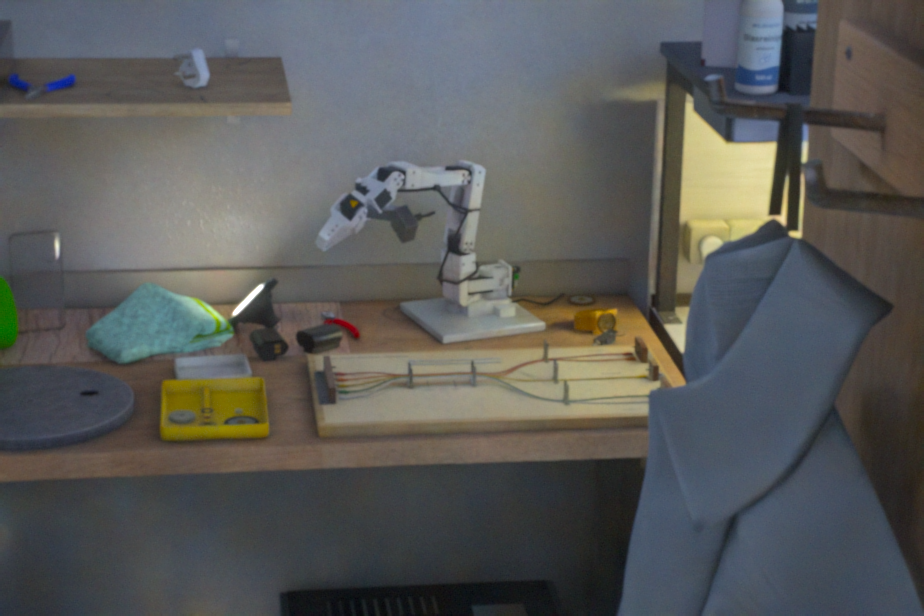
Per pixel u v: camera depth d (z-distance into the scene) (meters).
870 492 1.090
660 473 1.153
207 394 3.031
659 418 1.149
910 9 1.116
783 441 1.105
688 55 3.263
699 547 1.147
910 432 1.131
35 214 3.390
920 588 1.124
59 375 3.072
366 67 3.384
